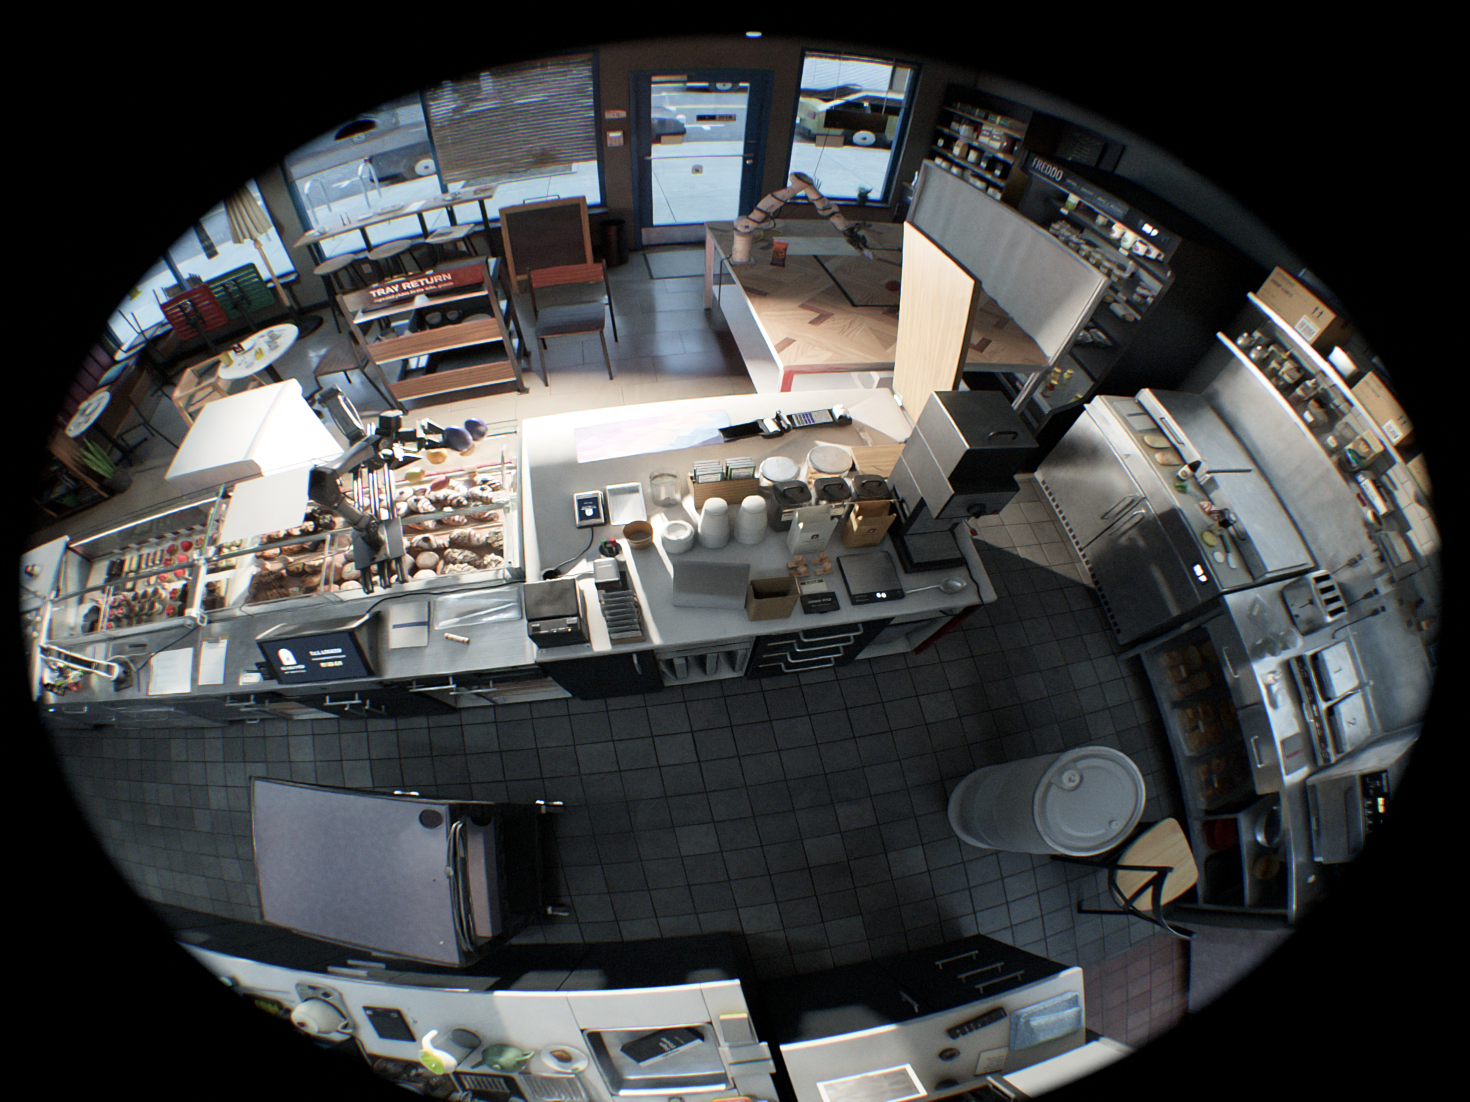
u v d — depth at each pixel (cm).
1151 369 236.6
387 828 128.2
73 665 134.9
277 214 268.5
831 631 194.1
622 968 154.4
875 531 182.3
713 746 245.9
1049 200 224.4
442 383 309.4
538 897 193.3
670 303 382.9
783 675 261.5
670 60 221.2
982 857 224.1
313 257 314.3
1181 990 176.0
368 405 331.3
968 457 137.4
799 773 241.6
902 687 260.7
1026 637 274.2
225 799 212.5
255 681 167.3
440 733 241.3
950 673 264.4
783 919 210.6
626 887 215.0
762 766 242.5
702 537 185.9
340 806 129.5
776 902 214.5
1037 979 126.5
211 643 172.2
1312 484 183.0
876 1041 113.4
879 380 286.7
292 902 113.1
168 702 175.2
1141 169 181.9
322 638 160.3
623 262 408.4
